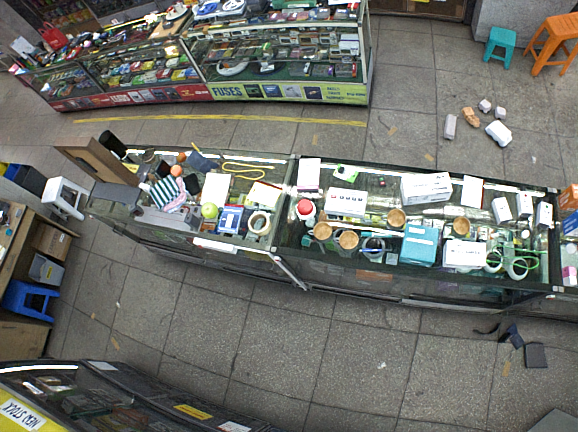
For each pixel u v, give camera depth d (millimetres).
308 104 2986
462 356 1839
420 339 1969
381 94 2851
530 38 2612
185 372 2225
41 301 2823
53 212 3155
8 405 1059
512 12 2450
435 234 1217
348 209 1405
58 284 2813
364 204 1404
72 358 2466
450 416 1687
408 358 1936
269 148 2876
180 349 2311
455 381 1780
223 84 2945
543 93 2461
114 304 2601
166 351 2326
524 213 1197
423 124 2625
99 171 1717
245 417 1883
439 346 1913
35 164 3847
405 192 1329
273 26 2184
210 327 2338
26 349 2343
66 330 2605
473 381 1744
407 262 1279
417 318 2033
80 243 2985
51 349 2556
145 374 2174
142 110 3563
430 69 2856
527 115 2415
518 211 1237
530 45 2531
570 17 2223
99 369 1794
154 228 1673
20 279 2718
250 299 2363
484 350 1810
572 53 2290
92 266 2827
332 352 2076
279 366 2113
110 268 2765
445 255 1220
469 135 2481
